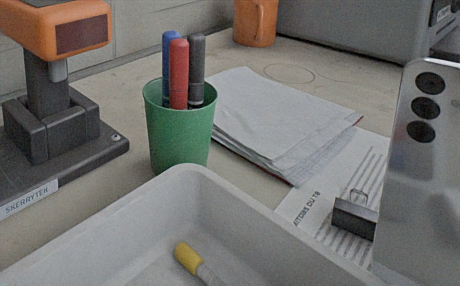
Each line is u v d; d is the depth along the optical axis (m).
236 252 0.274
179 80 0.331
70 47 0.315
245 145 0.386
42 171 0.354
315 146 0.390
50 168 0.358
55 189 0.348
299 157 0.374
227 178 0.362
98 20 0.328
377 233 0.256
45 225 0.313
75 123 0.380
